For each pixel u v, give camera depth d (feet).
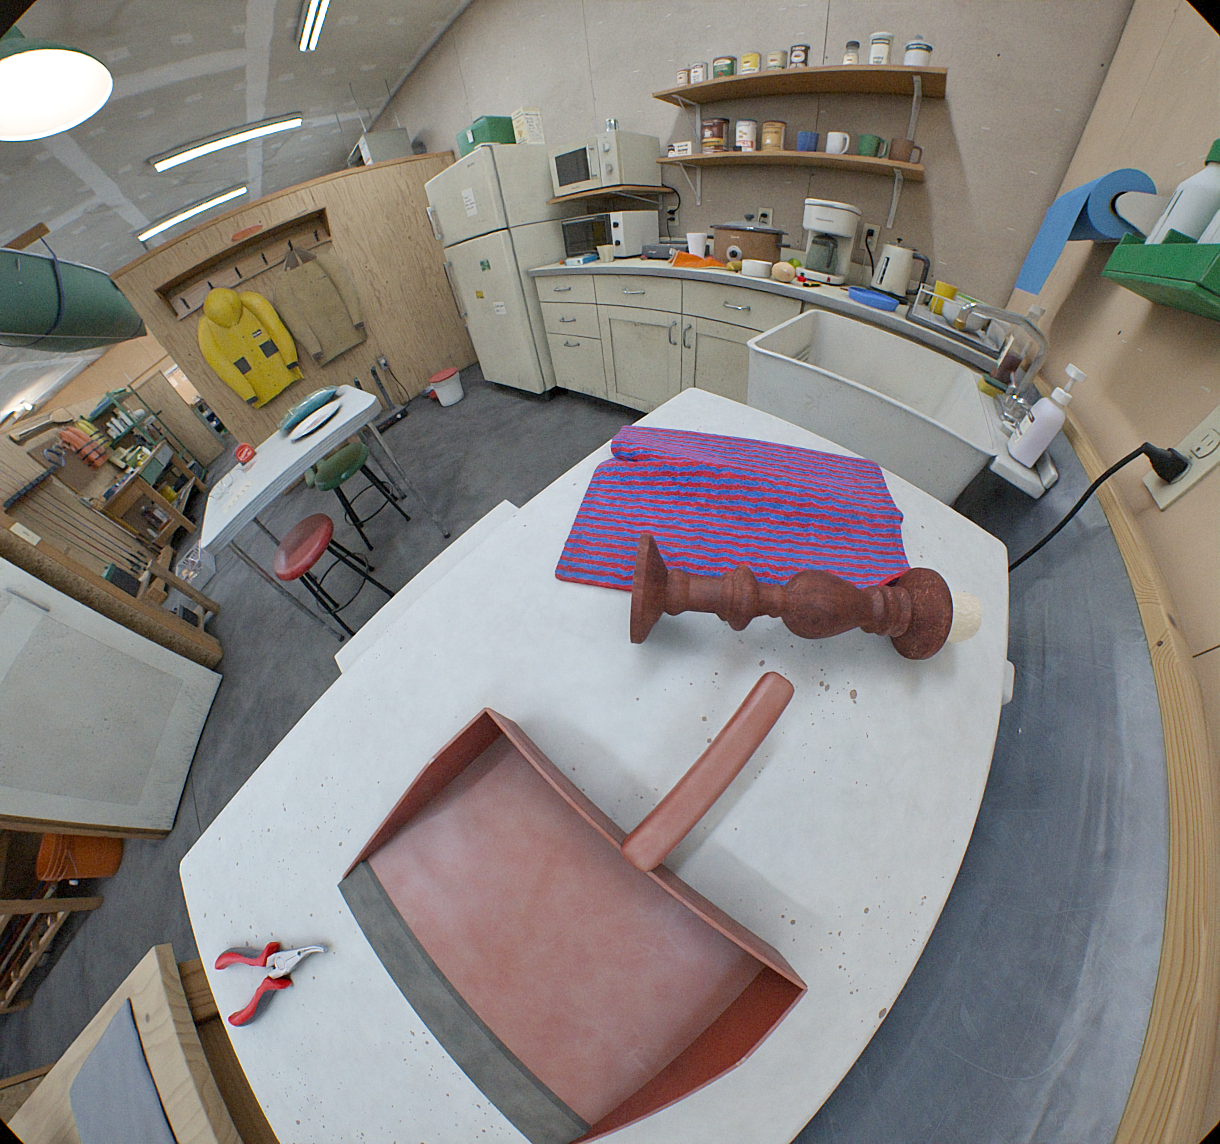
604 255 4.032
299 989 0.335
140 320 4.115
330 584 4.813
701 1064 0.256
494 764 0.691
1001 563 0.821
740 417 1.363
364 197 4.189
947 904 0.530
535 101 3.090
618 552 0.986
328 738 0.740
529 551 1.039
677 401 1.469
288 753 0.709
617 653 0.833
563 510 1.123
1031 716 0.660
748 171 2.878
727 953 0.421
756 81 1.591
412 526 5.305
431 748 0.726
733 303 3.327
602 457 1.264
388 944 0.437
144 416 6.469
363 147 3.869
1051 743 0.528
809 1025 0.302
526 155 3.169
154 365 8.637
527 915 0.497
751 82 1.628
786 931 0.433
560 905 0.509
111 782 1.663
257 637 4.347
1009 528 1.259
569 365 6.094
